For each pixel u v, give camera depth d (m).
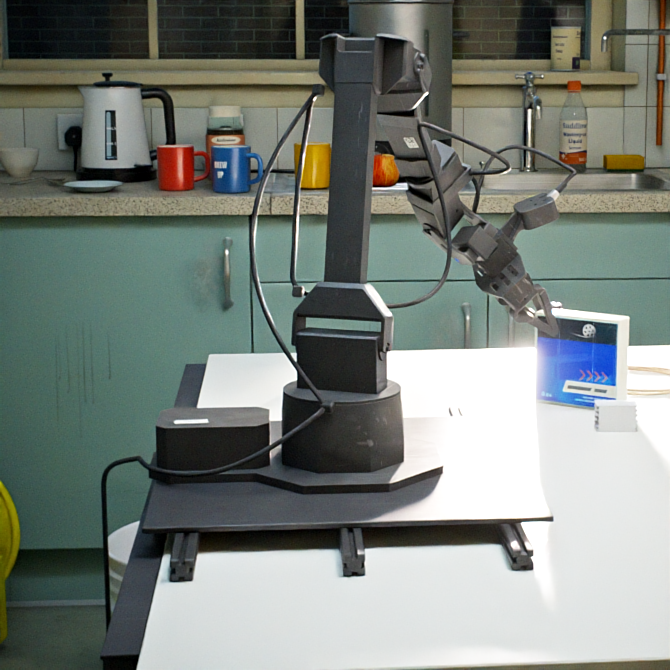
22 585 3.291
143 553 1.386
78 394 3.163
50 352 3.144
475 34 9.714
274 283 3.154
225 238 3.127
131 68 3.794
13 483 3.185
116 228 3.111
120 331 3.147
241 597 1.270
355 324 3.181
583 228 3.181
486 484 1.501
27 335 3.135
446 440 1.665
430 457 1.565
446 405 1.932
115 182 3.214
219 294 3.149
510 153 3.718
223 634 1.191
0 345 3.134
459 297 3.187
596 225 3.182
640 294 3.214
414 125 1.668
